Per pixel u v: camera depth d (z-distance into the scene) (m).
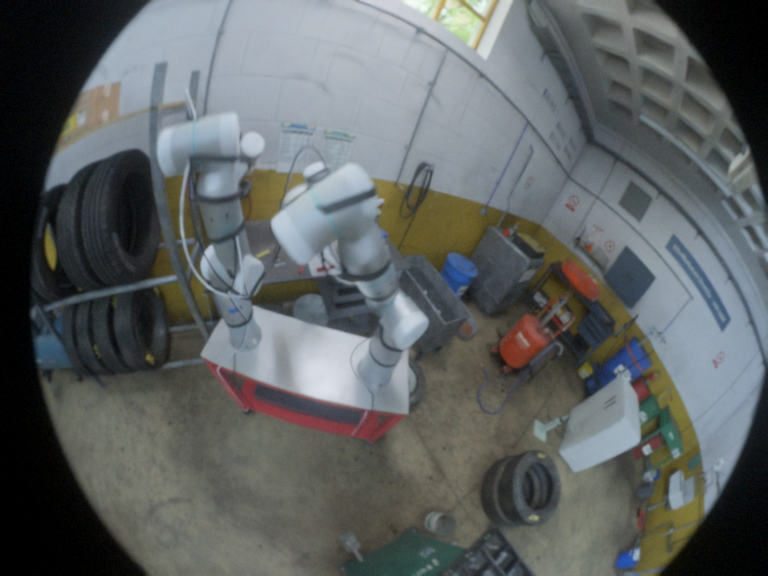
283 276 0.952
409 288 1.880
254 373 0.680
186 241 0.822
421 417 1.557
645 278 1.862
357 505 0.944
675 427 1.024
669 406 1.384
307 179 0.642
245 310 0.639
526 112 1.561
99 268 0.252
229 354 0.679
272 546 0.547
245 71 0.560
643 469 1.339
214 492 0.617
